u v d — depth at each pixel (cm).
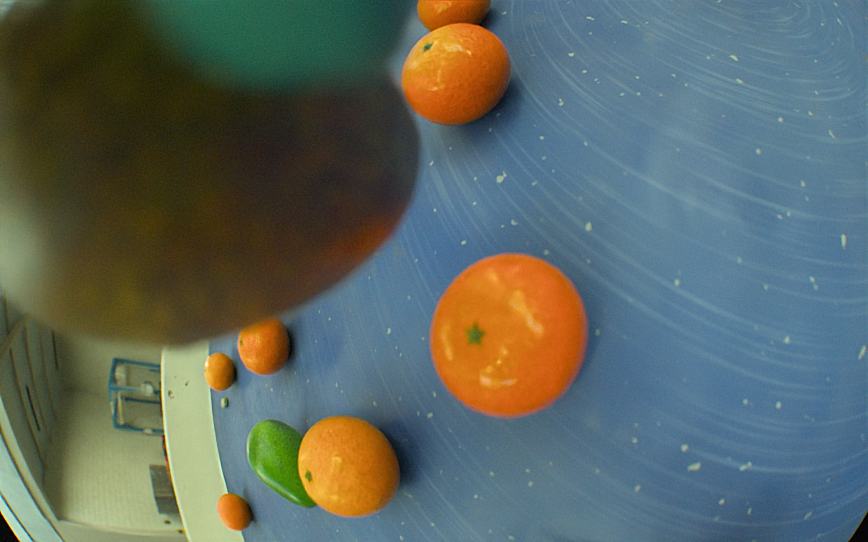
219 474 42.8
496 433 13.2
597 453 10.0
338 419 15.9
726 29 8.2
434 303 17.6
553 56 15.7
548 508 10.3
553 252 13.7
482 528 11.9
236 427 37.8
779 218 6.8
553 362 8.7
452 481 13.9
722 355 7.8
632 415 9.6
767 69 6.8
